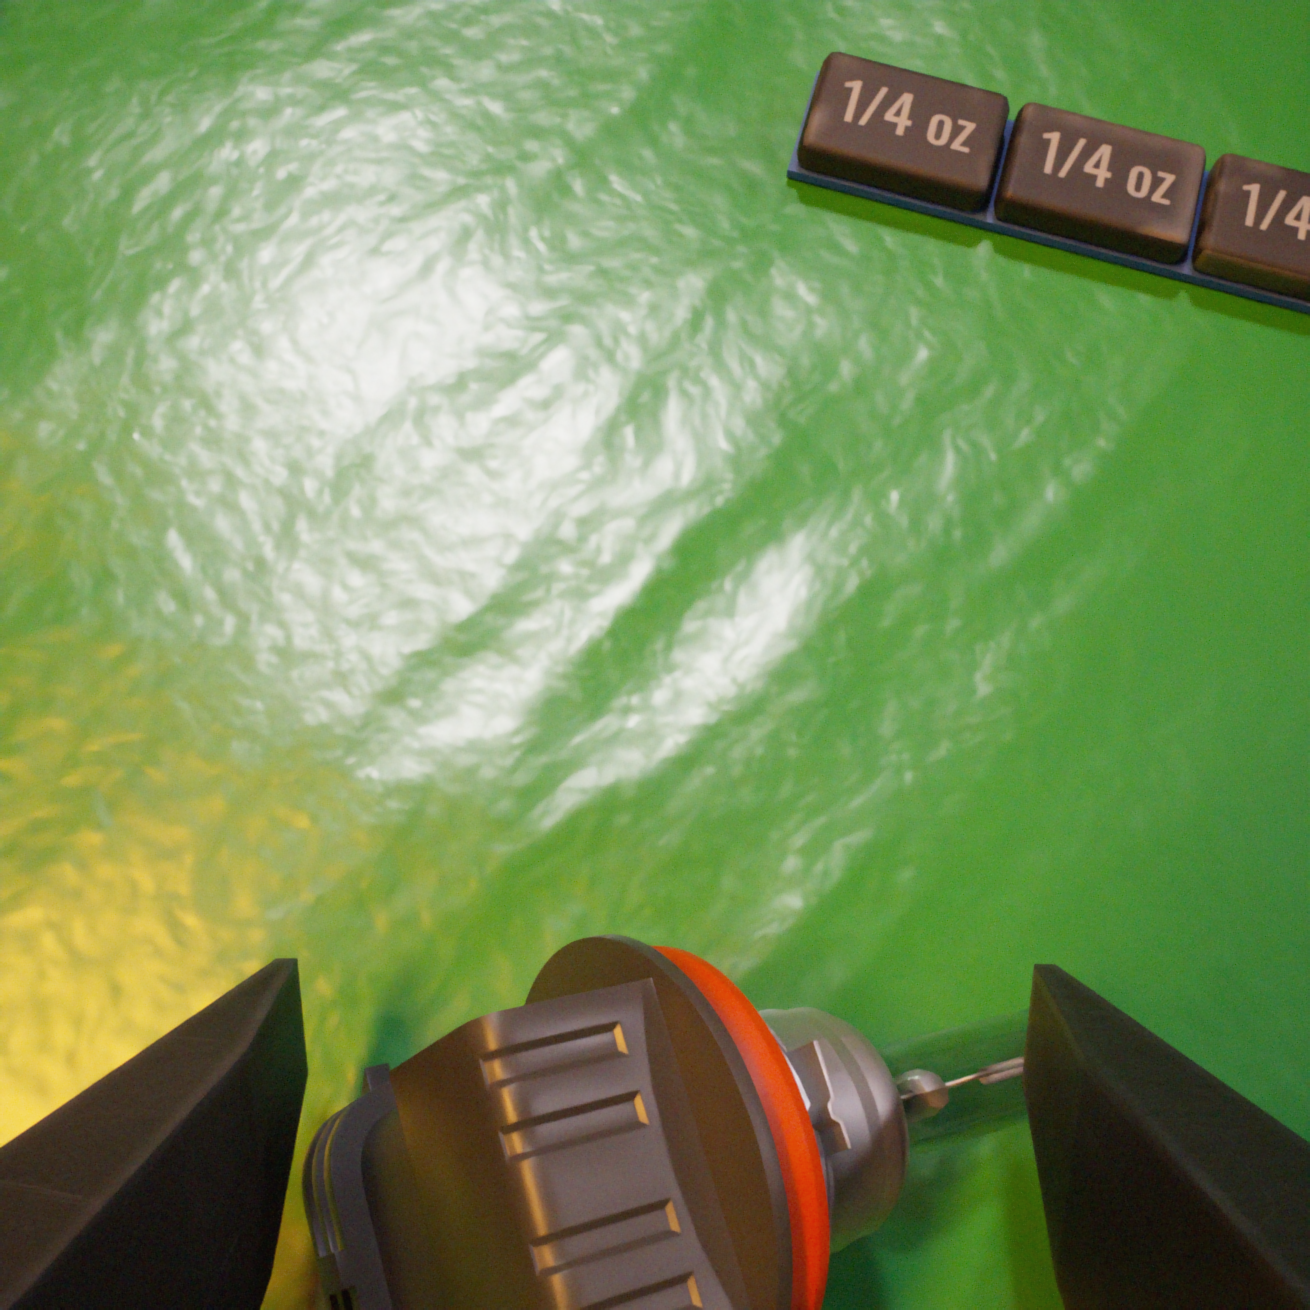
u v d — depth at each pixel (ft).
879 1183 0.377
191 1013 0.451
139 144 0.535
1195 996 0.467
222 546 0.494
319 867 0.465
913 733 0.486
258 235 0.527
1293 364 0.531
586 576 0.496
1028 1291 0.437
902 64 0.560
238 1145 0.354
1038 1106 0.396
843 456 0.513
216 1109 0.341
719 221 0.537
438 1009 0.454
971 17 0.567
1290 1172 0.307
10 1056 0.445
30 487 0.496
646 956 0.360
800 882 0.471
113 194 0.529
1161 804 0.484
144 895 0.460
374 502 0.500
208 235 0.526
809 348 0.524
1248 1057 0.462
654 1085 0.348
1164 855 0.479
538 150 0.542
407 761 0.476
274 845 0.466
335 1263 0.392
